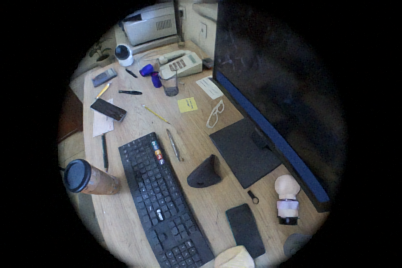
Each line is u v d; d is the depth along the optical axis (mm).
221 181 401
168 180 379
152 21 755
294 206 308
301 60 169
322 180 220
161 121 504
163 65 650
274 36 186
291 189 327
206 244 308
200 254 296
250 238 319
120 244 308
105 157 421
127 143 433
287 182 337
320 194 231
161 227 324
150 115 518
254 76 271
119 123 498
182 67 611
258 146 434
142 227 335
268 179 404
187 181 367
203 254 296
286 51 183
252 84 288
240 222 339
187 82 614
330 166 194
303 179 264
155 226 325
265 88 260
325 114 173
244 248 293
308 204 364
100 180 291
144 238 321
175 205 352
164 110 530
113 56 2016
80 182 233
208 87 598
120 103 549
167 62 653
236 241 316
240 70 301
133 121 503
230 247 316
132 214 350
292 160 274
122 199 368
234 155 427
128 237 319
